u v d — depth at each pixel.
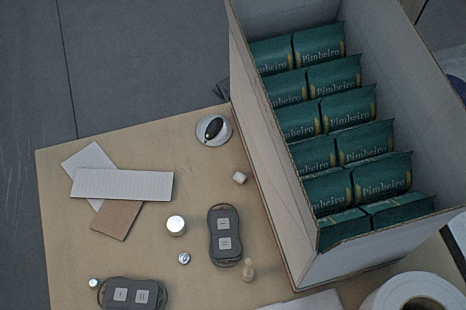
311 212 0.488
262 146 0.706
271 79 0.722
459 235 0.837
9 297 1.623
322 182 0.651
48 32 2.177
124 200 0.867
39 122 1.950
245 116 0.780
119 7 2.245
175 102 1.990
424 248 0.827
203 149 0.923
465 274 0.829
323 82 0.746
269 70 0.777
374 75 0.715
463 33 2.149
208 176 0.896
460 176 0.571
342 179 0.655
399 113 0.669
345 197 0.665
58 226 0.852
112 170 0.892
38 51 2.125
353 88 0.765
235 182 0.889
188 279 0.806
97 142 0.932
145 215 0.860
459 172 0.572
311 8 0.763
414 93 0.626
